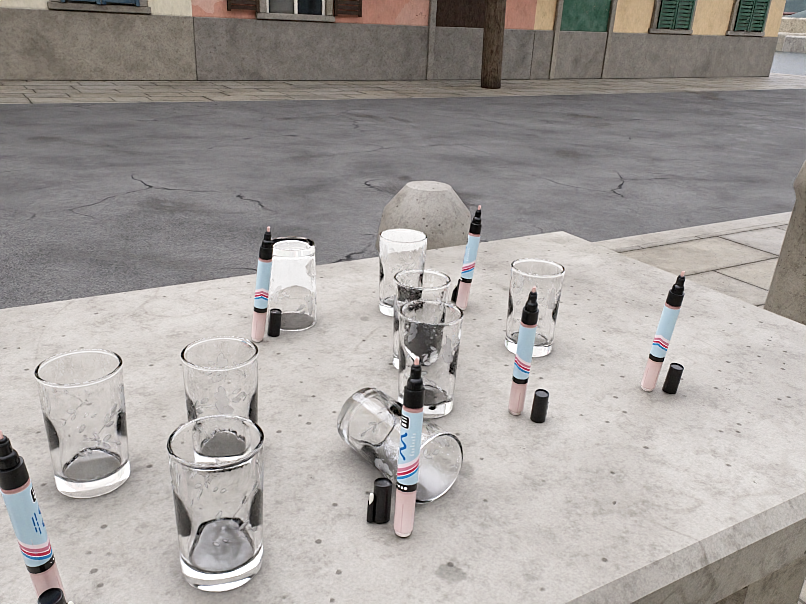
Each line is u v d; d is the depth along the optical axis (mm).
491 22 11674
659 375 792
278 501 561
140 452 613
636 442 664
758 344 882
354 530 534
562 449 647
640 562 518
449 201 1564
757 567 581
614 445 657
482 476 603
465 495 579
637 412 715
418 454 512
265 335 839
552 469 618
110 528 525
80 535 517
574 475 611
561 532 543
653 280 1081
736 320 950
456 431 666
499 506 568
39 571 432
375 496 537
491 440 655
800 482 619
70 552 501
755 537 565
